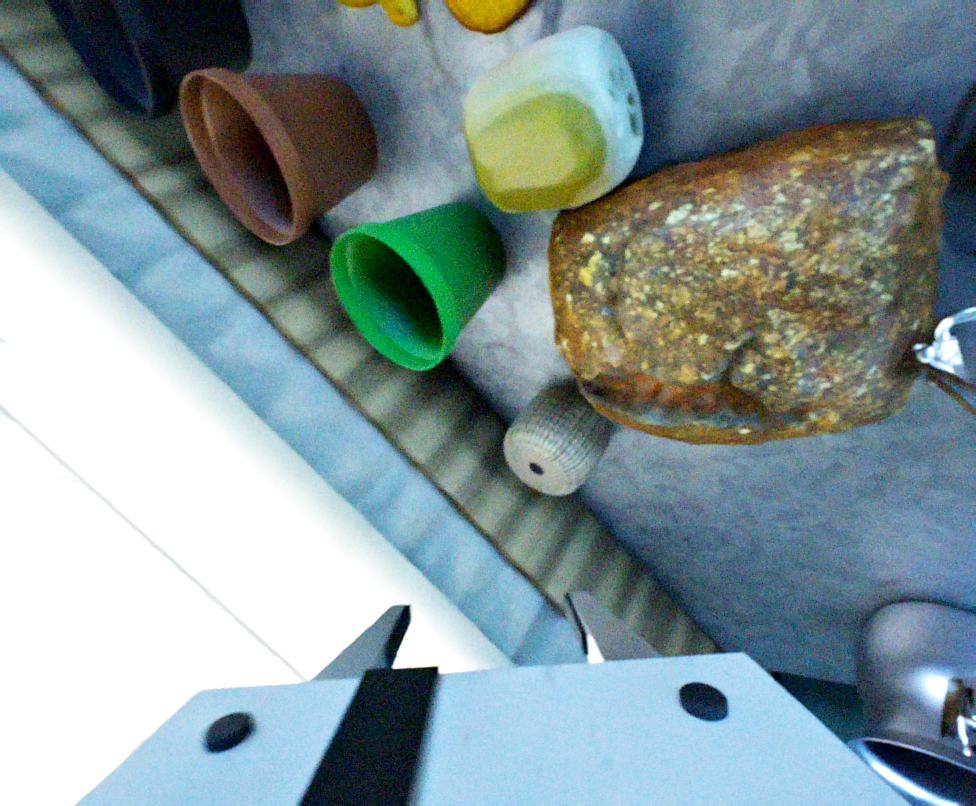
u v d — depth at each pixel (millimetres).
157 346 346
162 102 293
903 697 253
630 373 204
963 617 266
